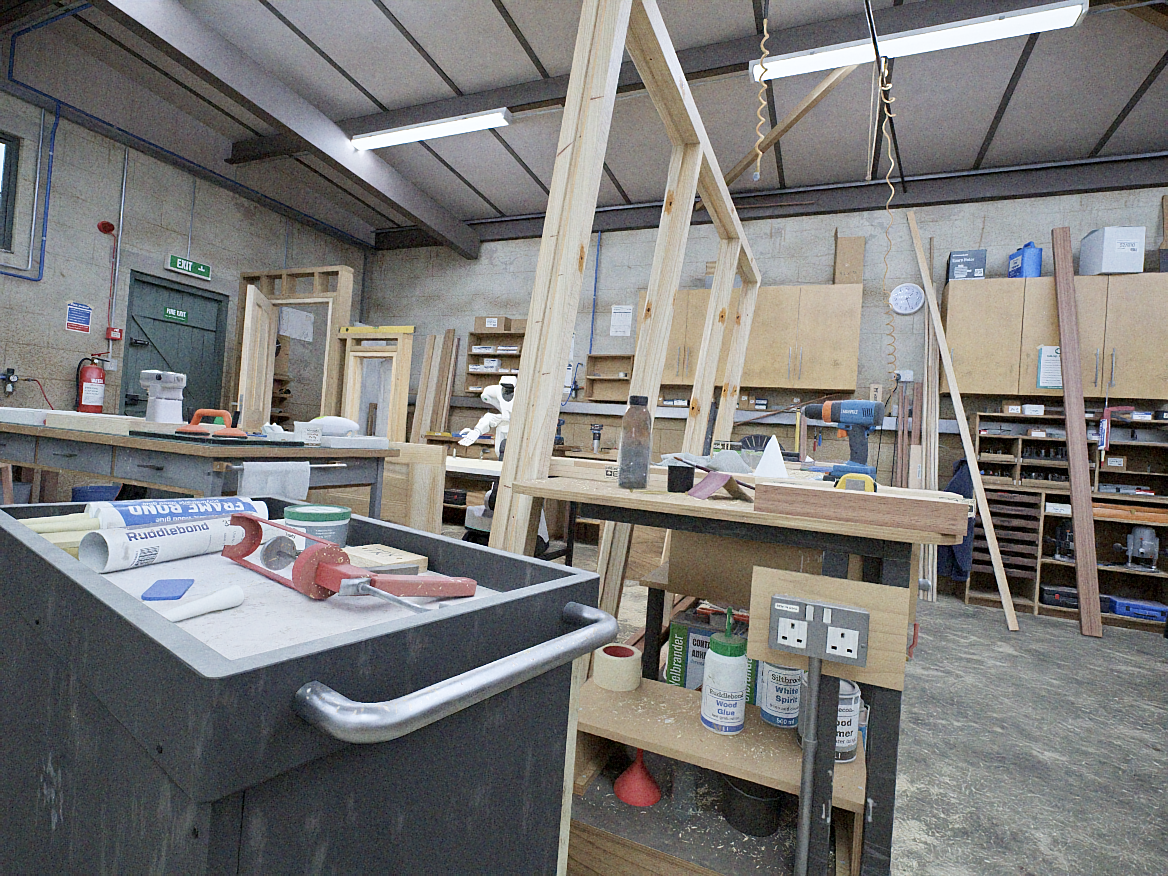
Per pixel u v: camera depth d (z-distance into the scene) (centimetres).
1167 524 367.2
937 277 455.0
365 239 676.8
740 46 342.3
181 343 505.3
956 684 257.3
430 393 633.1
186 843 35.3
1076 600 385.8
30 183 396.7
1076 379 378.6
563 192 130.1
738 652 117.2
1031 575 394.1
